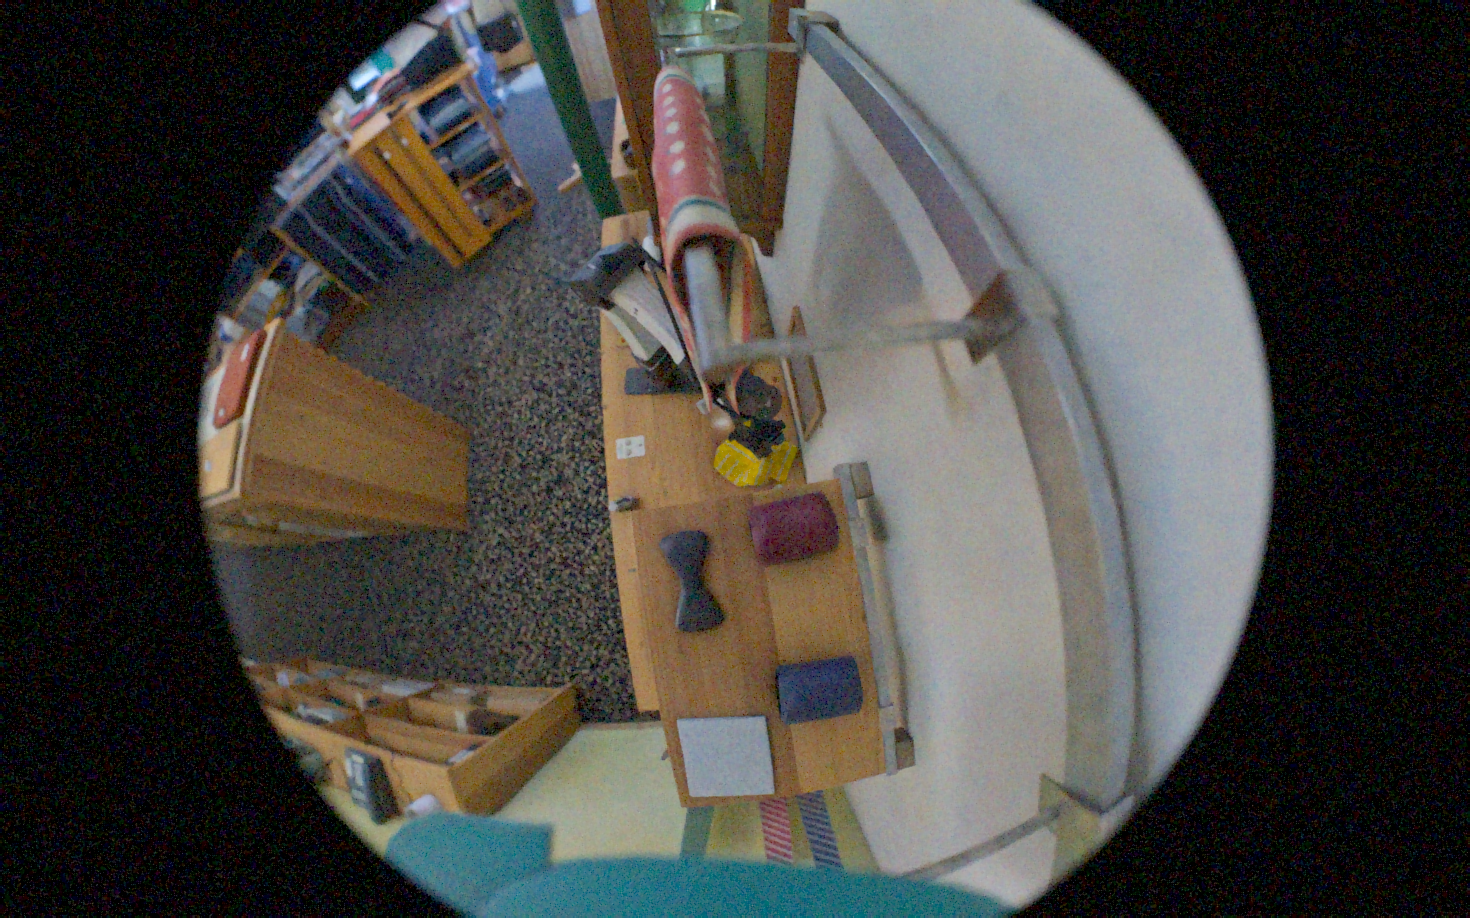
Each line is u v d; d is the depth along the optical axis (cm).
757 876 5.6
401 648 153.0
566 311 203.2
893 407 36.0
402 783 60.9
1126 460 11.5
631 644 76.6
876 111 18.3
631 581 80.2
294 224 116.1
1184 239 6.5
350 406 102.9
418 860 6.4
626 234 100.7
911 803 36.2
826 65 21.8
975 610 24.9
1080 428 11.2
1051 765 14.4
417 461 140.6
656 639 39.1
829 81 29.4
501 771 84.4
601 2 23.0
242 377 56.4
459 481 170.5
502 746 90.3
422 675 149.7
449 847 6.6
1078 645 10.9
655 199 55.3
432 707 113.5
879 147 25.7
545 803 82.4
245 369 57.2
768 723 36.4
